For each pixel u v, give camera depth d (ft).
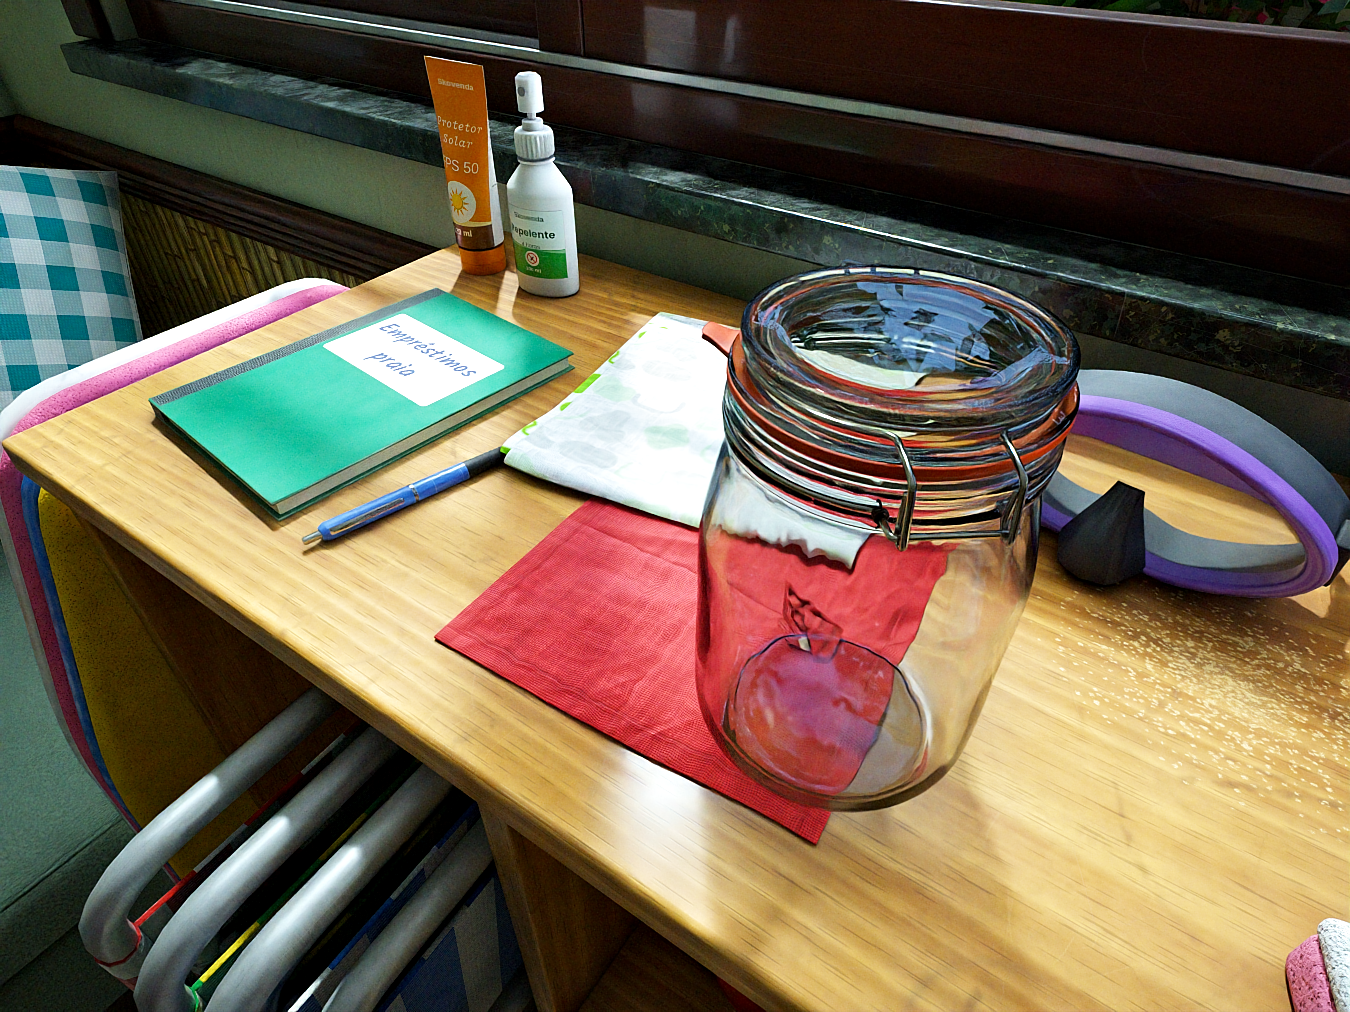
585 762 1.012
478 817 1.480
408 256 2.736
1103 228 1.631
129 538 1.355
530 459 1.442
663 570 1.265
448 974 1.518
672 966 1.884
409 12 2.578
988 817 0.956
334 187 2.873
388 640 1.164
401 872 1.587
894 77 1.742
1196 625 1.189
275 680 2.247
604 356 1.797
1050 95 1.597
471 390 1.610
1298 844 0.931
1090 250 1.586
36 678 3.116
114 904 1.209
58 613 1.876
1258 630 1.182
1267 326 1.354
